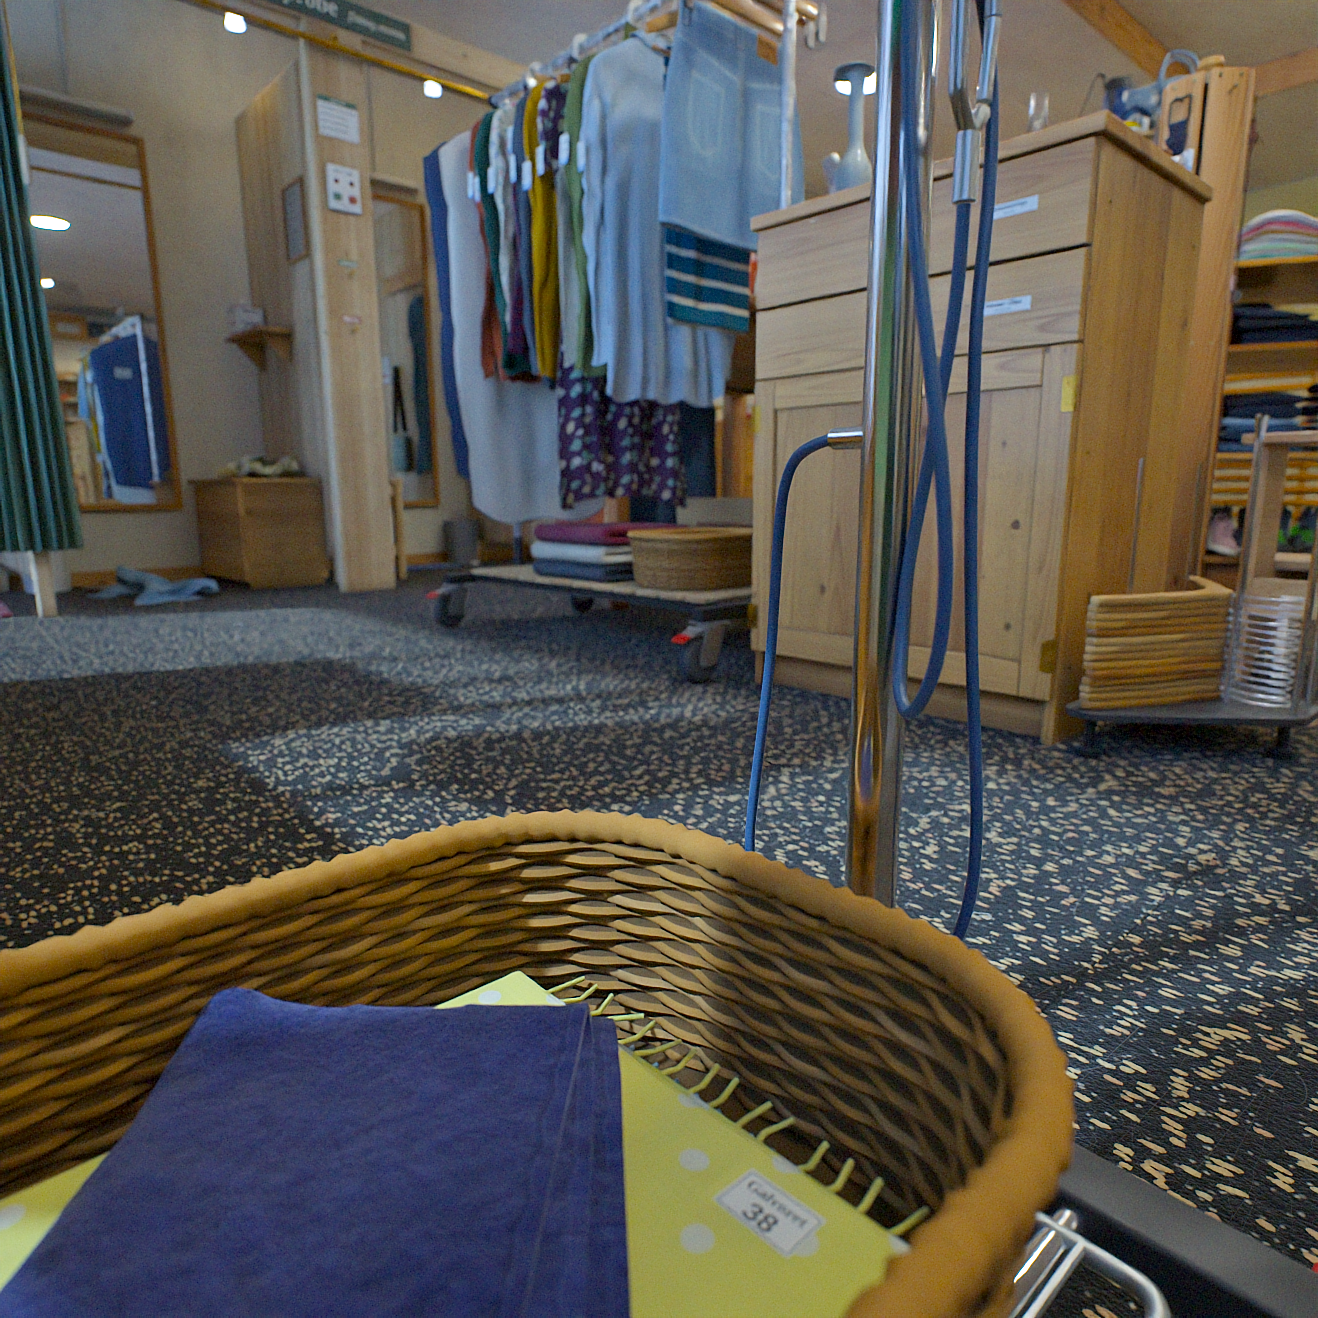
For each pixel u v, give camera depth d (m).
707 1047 0.407
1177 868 0.922
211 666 2.005
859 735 0.396
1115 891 0.870
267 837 1.013
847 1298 0.247
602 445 2.190
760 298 1.647
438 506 4.824
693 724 1.495
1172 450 1.545
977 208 1.321
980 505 1.387
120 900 0.858
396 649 2.213
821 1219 0.273
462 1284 0.232
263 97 3.626
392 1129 0.288
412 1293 0.230
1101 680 1.278
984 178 0.360
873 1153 0.338
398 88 4.363
